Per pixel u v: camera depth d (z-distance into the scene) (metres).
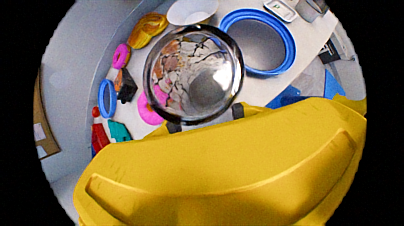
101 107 0.334
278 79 0.168
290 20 0.105
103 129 0.375
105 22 0.128
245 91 0.193
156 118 0.216
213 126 0.052
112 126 0.311
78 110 0.277
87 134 0.443
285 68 0.144
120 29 0.196
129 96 0.264
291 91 0.828
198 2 0.150
